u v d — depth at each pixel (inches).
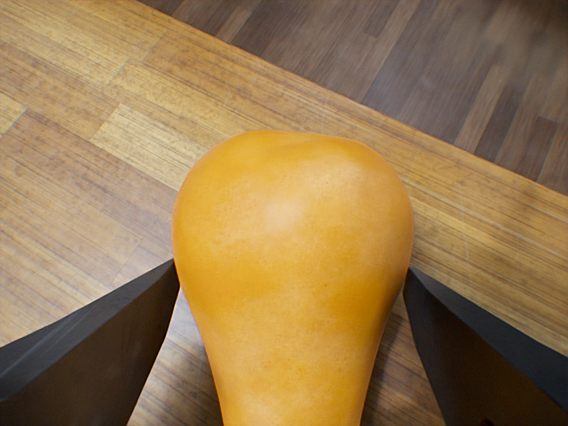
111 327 2.92
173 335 5.14
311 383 3.18
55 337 2.63
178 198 3.60
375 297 3.19
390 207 3.22
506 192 5.67
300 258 2.89
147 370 3.55
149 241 5.59
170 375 4.97
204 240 3.13
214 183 3.22
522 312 5.10
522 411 2.33
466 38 51.09
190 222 3.25
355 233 2.96
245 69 6.58
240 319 3.10
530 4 52.63
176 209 3.55
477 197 5.66
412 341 5.02
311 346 3.08
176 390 4.91
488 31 51.35
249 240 2.95
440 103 47.85
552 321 5.05
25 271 5.50
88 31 6.96
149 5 54.82
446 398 3.21
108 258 5.52
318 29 52.43
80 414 2.65
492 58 49.87
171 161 6.02
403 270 3.52
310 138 3.54
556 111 46.93
